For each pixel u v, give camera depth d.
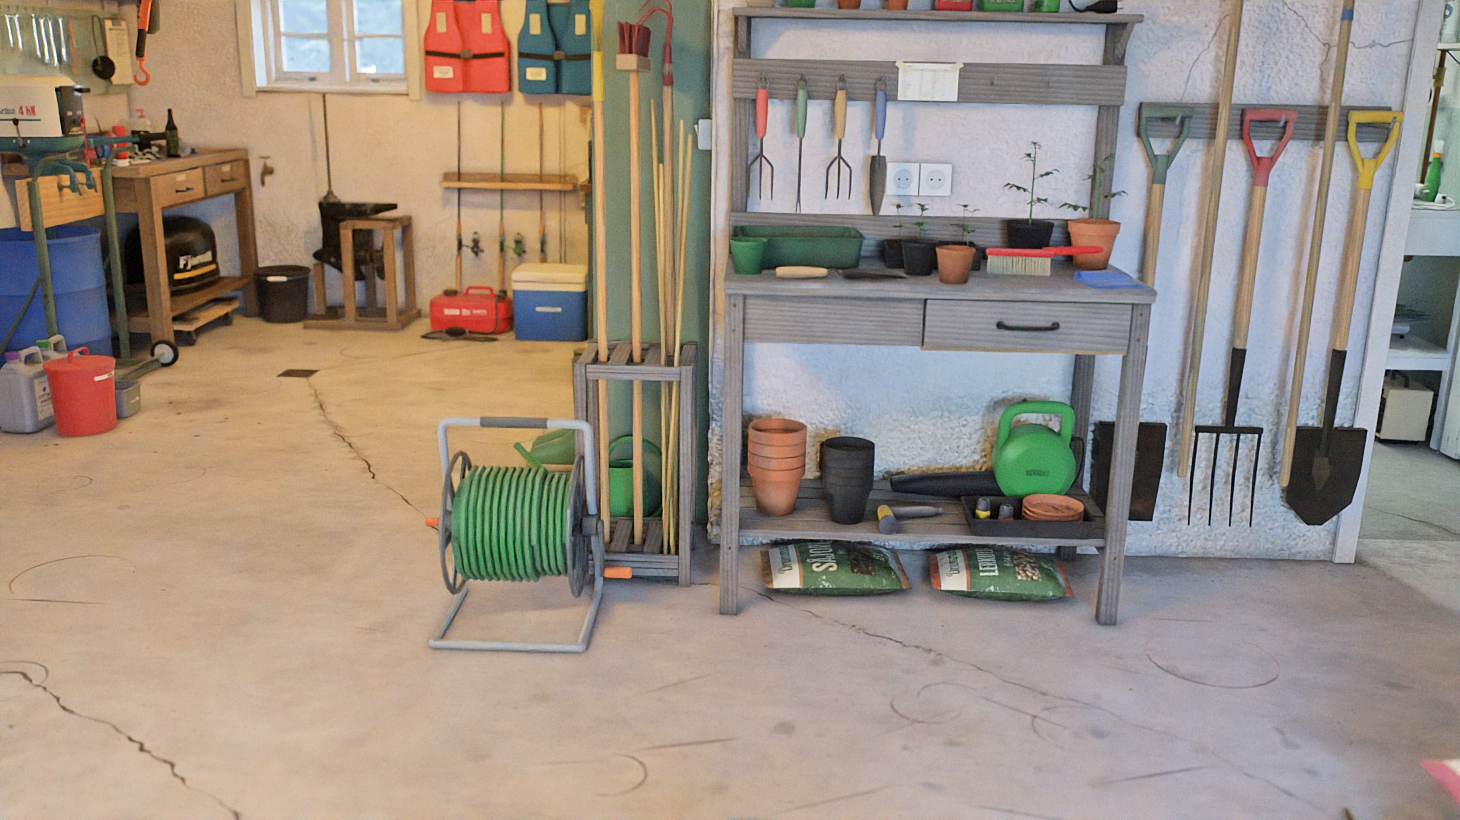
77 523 3.750
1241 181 3.371
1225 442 3.563
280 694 2.776
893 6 3.161
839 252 3.139
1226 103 3.200
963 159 3.370
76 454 4.384
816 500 3.398
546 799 2.402
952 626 3.173
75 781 2.433
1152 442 3.501
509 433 4.722
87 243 5.118
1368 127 3.297
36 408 4.613
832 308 3.003
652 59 3.481
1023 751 2.601
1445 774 2.163
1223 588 3.437
